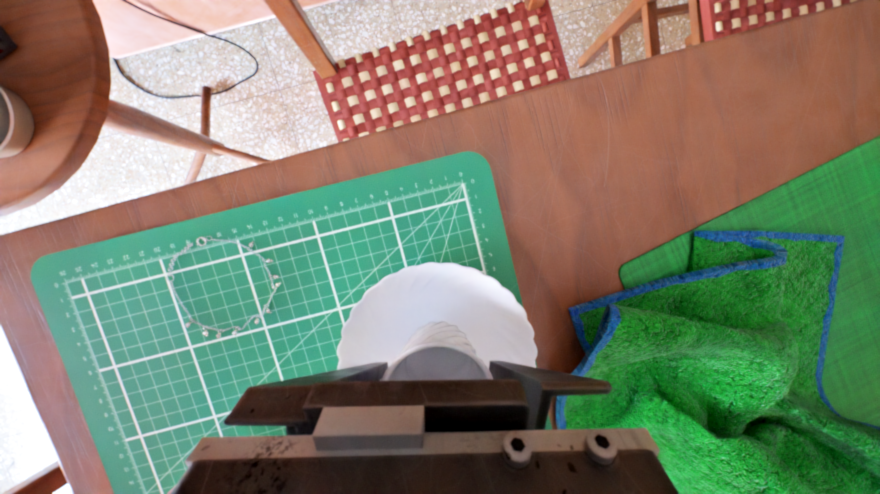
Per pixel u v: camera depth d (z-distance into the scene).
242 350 0.199
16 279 0.191
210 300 0.196
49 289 0.191
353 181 0.194
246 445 0.065
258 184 0.194
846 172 0.210
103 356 0.195
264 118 0.917
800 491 0.164
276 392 0.076
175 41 0.775
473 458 0.063
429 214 0.198
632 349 0.173
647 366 0.211
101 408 0.198
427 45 0.484
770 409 0.200
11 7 0.369
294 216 0.194
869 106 0.208
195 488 0.057
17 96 0.372
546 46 0.493
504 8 0.485
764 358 0.173
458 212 0.199
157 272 0.193
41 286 0.190
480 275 0.182
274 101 0.914
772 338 0.176
